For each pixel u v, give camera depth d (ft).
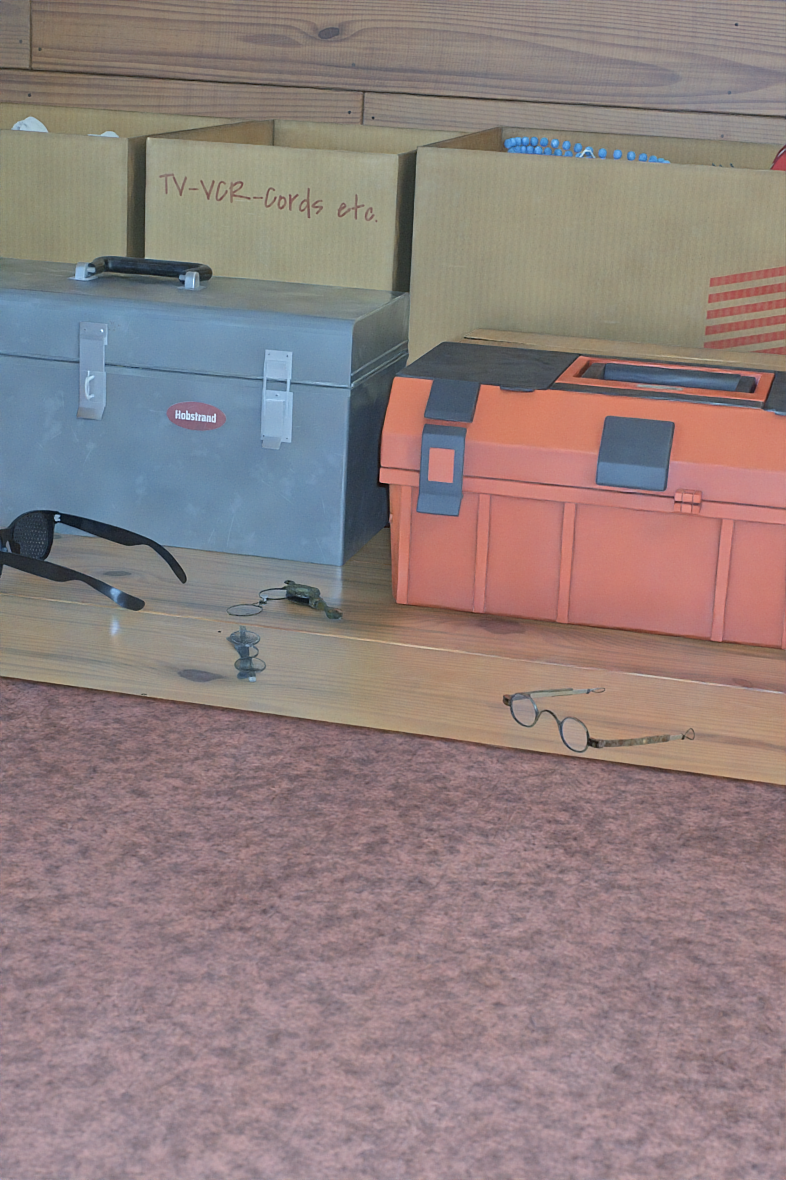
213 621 5.735
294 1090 3.280
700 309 6.880
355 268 7.132
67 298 6.344
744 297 6.833
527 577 5.834
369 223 7.075
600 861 4.213
